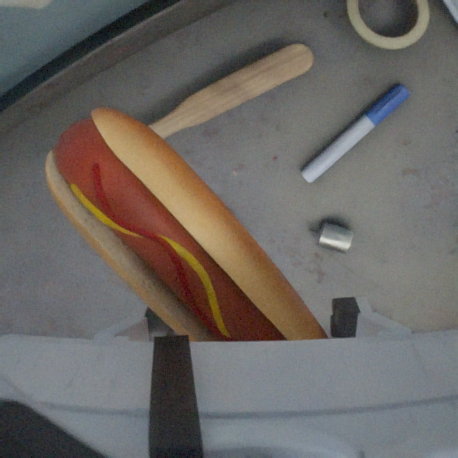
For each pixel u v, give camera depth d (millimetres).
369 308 194
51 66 492
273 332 188
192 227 165
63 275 594
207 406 129
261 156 495
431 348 147
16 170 565
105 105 515
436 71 428
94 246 172
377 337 158
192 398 117
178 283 175
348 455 100
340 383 136
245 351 154
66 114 528
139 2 423
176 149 513
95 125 157
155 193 159
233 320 182
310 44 450
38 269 602
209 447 99
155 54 486
